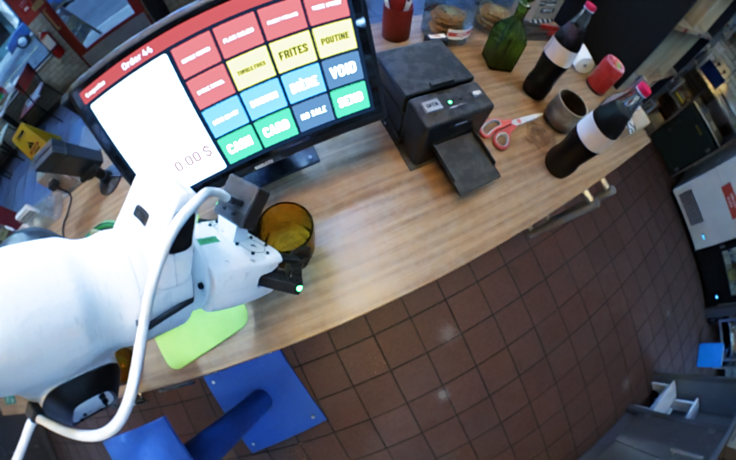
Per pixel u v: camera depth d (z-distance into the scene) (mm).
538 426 1104
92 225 485
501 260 1381
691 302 1239
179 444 412
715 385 536
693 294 1257
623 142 562
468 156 461
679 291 1277
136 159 264
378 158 527
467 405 1166
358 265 470
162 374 401
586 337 1240
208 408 1137
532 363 1217
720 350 842
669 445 519
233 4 207
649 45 433
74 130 1692
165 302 152
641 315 1252
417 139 444
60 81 1696
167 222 147
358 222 491
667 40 502
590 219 1448
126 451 383
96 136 220
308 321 442
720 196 963
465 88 421
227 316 437
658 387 1016
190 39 212
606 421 1057
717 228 1038
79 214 493
